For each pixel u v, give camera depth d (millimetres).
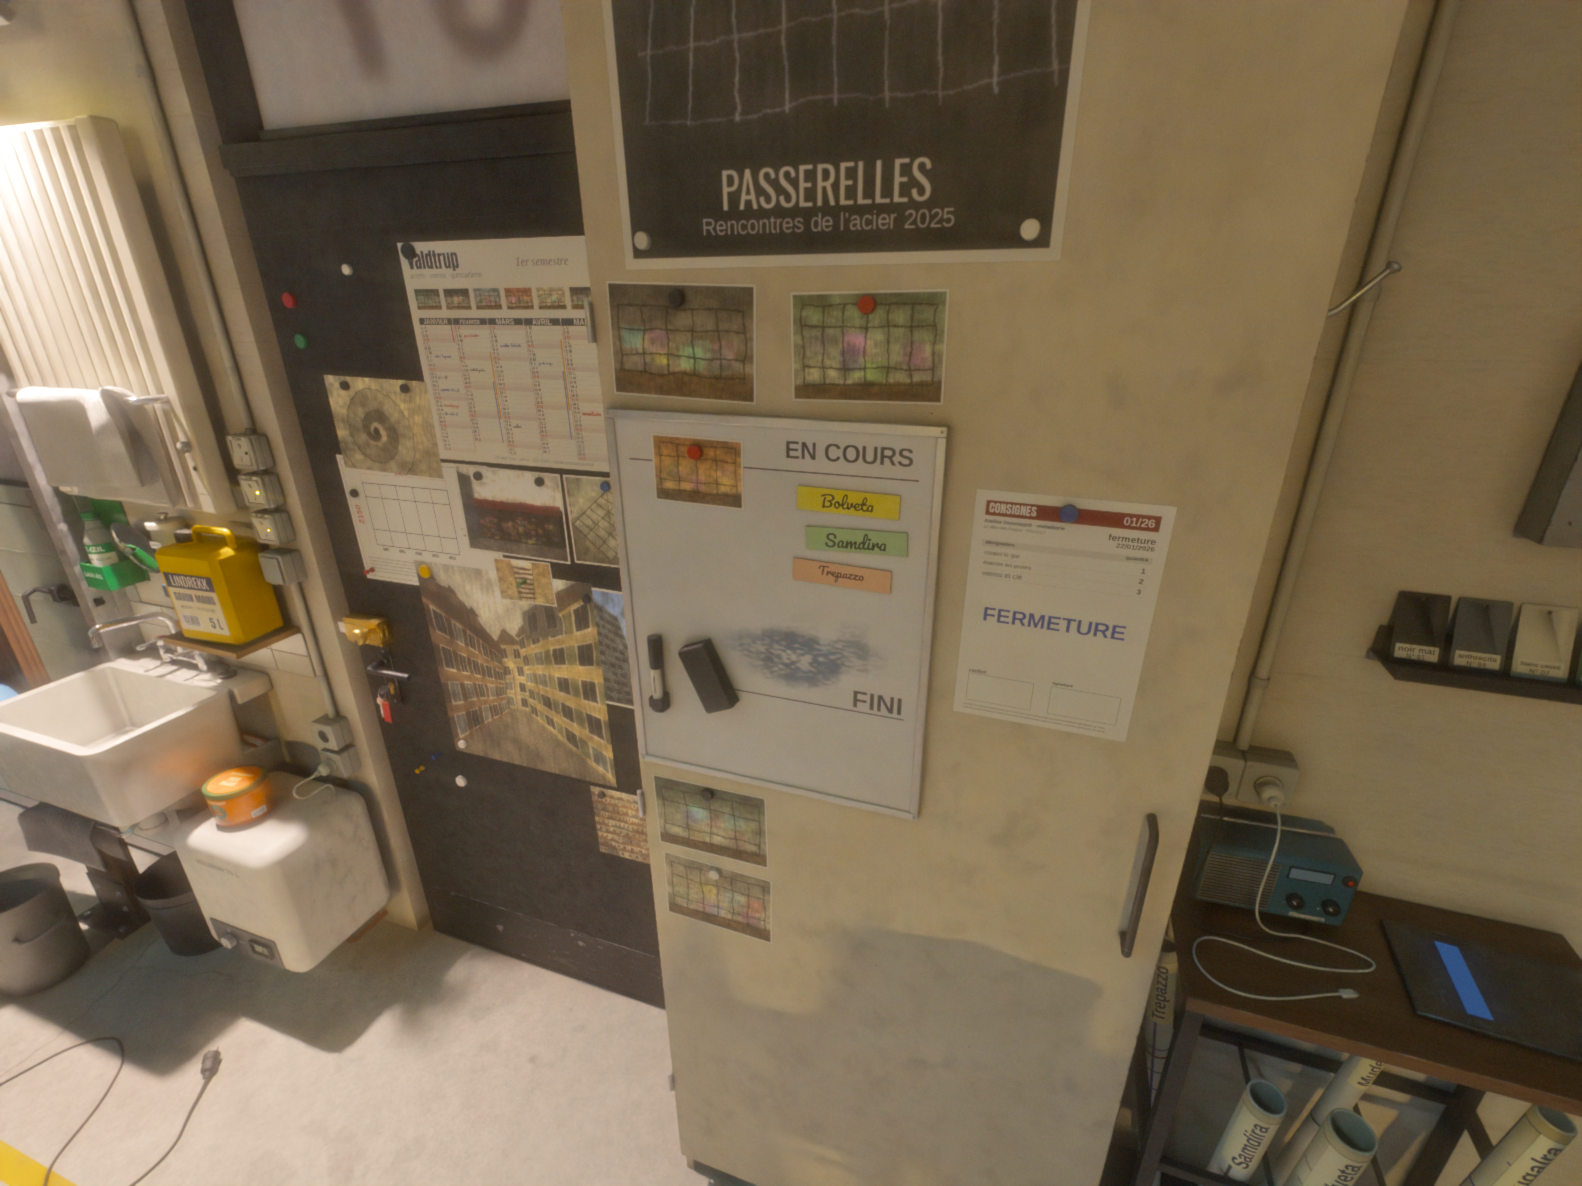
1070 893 983
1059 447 780
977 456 812
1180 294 693
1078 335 734
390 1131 1680
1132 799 902
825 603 936
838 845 1090
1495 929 1110
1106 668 851
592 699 1624
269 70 1329
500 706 1735
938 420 812
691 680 1027
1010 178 704
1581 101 783
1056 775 925
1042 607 850
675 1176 1593
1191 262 681
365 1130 1682
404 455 1545
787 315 825
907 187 737
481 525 1545
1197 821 1168
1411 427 937
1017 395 775
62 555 1938
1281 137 627
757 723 1046
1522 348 873
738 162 782
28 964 1975
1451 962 1045
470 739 1817
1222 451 730
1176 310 699
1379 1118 1329
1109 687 859
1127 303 710
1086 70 655
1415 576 997
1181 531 770
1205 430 728
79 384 1664
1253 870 1105
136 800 1721
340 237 1398
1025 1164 1210
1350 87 601
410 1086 1776
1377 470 967
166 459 1660
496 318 1348
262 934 1841
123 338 1559
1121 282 705
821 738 1018
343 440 1588
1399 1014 978
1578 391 859
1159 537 779
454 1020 1939
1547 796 1042
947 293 760
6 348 1703
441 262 1343
